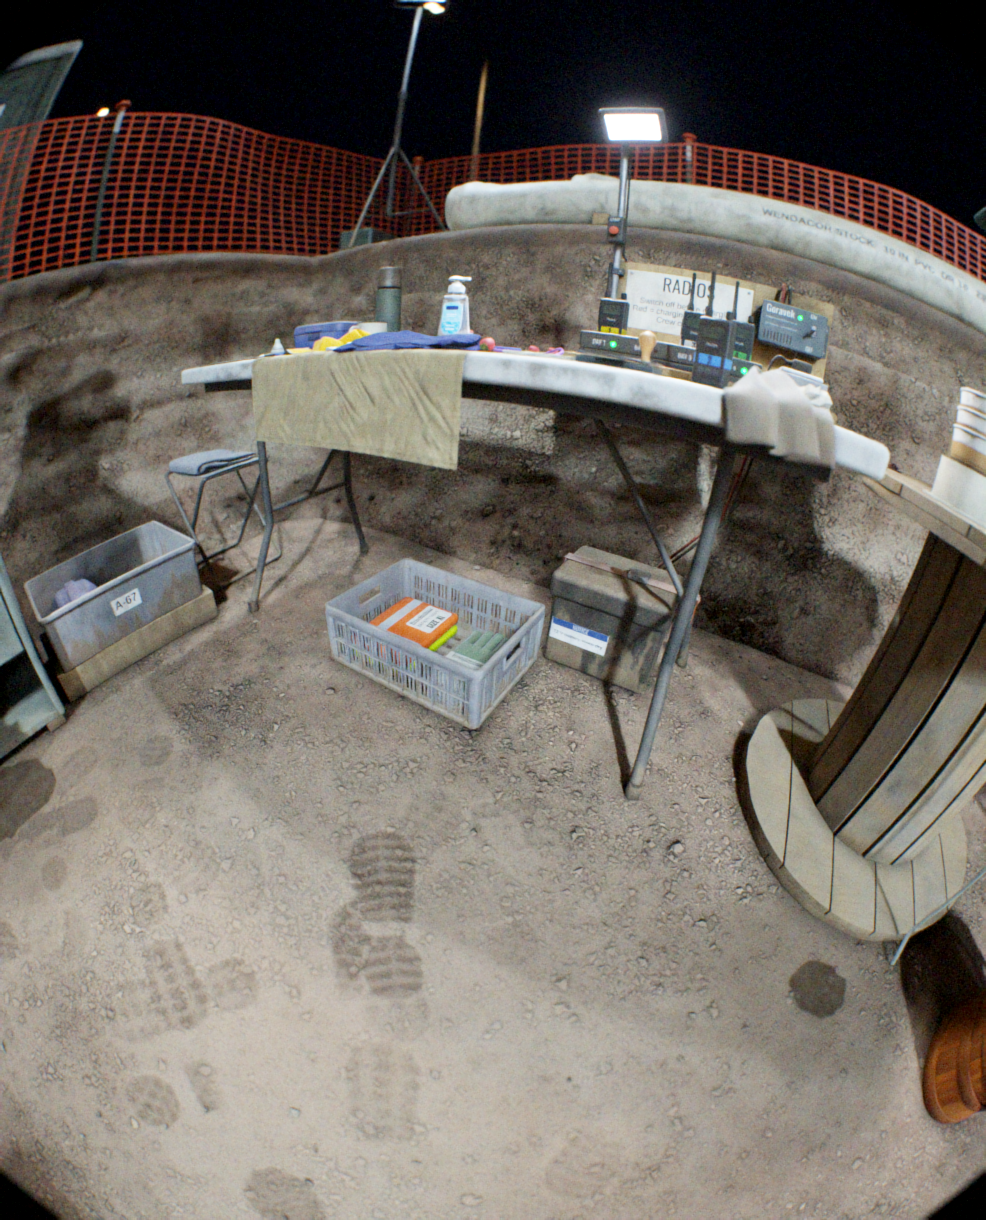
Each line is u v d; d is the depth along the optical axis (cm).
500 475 170.6
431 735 97.1
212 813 73.0
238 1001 45.1
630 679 110.8
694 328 72.0
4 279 87.9
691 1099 35.9
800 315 66.8
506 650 97.5
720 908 64.4
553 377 54.0
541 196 150.1
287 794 79.9
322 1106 34.2
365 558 165.3
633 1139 31.6
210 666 108.0
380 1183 24.8
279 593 140.9
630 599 100.6
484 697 97.8
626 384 50.0
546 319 152.5
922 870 58.7
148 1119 22.0
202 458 123.0
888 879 59.3
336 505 196.8
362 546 167.1
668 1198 21.2
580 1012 50.5
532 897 67.5
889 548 114.4
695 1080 38.6
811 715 101.8
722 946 58.1
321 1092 36.1
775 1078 35.5
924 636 54.2
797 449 41.5
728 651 131.6
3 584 59.5
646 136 58.0
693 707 109.6
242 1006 44.6
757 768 87.2
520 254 146.4
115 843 61.5
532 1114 36.5
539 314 152.8
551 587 109.7
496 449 170.8
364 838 74.4
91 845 59.1
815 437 40.3
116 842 61.7
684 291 81.3
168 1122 23.2
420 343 65.2
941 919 50.3
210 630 121.0
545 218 159.2
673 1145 29.6
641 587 104.6
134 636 102.5
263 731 92.5
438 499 179.5
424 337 68.6
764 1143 25.6
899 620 62.7
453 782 87.1
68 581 101.7
